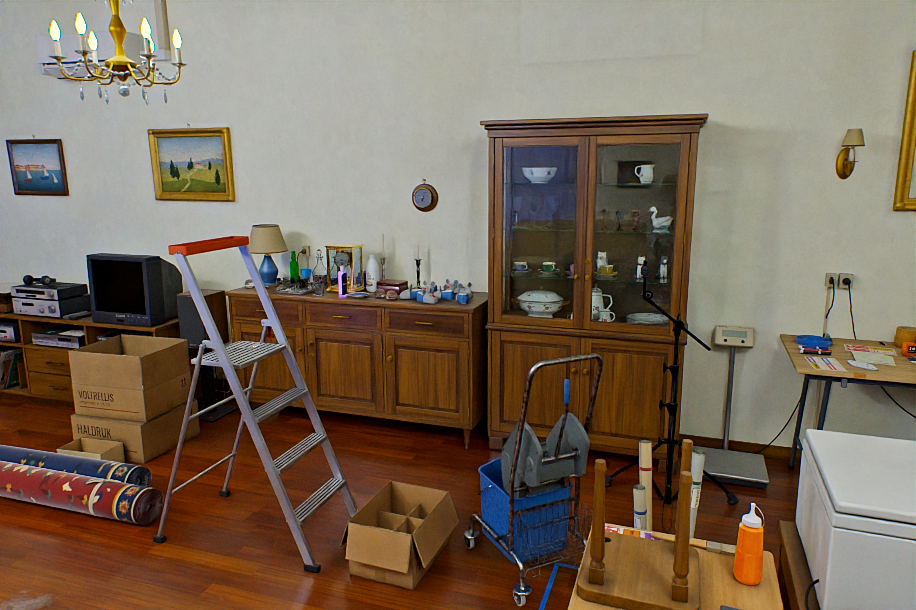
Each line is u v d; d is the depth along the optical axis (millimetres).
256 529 3217
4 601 2721
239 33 4594
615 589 1545
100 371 3945
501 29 4004
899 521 1404
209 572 2885
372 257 4345
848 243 3613
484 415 4440
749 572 1596
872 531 1415
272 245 4439
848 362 3229
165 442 4077
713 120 3715
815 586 1575
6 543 3133
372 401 4212
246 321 4412
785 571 1790
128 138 5076
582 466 2620
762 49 3574
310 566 2870
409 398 4113
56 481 3385
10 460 3717
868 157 3509
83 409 4039
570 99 3947
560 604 2657
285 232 4775
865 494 1460
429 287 4229
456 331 3916
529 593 2594
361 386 4212
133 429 3907
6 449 3782
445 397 4029
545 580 2809
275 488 2860
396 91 4297
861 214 3567
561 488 2736
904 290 3569
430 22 4139
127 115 5038
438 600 2685
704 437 4054
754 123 3652
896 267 3561
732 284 3844
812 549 1631
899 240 3534
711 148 3745
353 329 4152
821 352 3370
